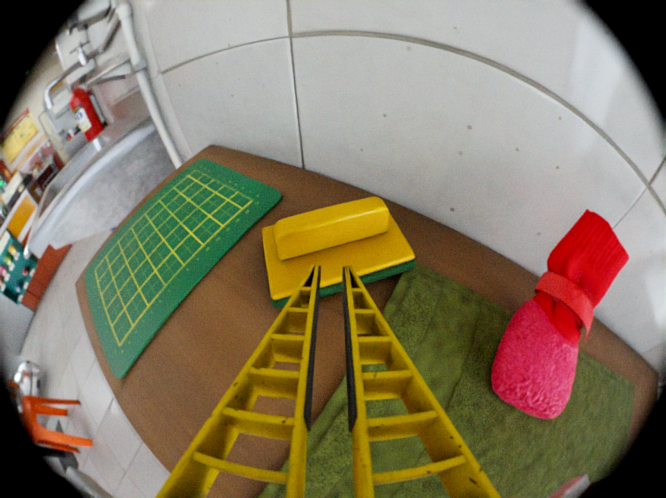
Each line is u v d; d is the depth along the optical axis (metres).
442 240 0.178
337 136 0.184
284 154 0.238
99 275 0.155
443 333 0.130
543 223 0.124
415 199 0.192
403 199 0.200
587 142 0.061
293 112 0.184
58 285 0.951
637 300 0.066
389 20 0.083
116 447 0.434
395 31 0.088
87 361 0.678
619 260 0.050
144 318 0.134
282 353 0.070
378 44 0.101
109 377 0.102
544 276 0.097
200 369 0.120
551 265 0.093
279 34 0.118
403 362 0.060
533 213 0.126
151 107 0.263
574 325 0.076
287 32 0.116
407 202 0.200
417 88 0.115
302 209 0.198
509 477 0.061
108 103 0.430
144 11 0.093
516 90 0.076
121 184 0.332
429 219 0.191
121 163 0.310
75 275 1.026
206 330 0.136
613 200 0.064
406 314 0.139
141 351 0.120
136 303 0.141
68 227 0.228
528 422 0.083
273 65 0.147
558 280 0.084
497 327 0.129
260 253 0.172
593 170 0.068
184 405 0.104
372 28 0.093
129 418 0.087
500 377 0.094
